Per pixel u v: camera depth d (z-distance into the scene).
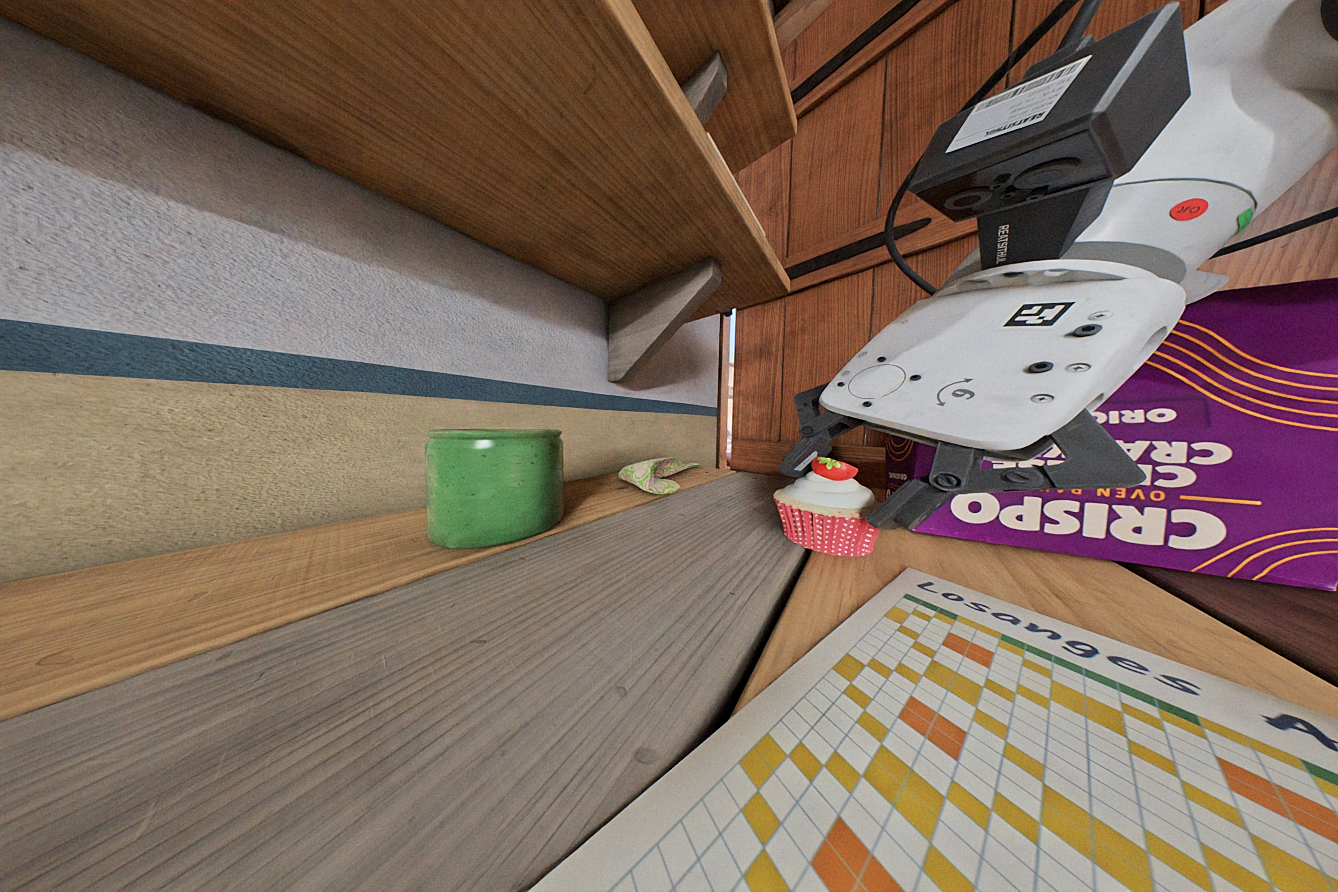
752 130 0.369
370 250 0.226
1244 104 0.088
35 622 0.103
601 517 0.230
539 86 0.152
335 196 0.210
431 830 0.051
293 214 0.196
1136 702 0.076
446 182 0.213
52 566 0.142
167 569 0.140
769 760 0.062
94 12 0.126
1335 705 0.076
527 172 0.204
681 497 0.287
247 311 0.183
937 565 0.151
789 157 0.606
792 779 0.058
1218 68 0.091
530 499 0.178
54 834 0.050
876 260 0.491
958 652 0.092
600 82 0.150
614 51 0.137
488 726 0.069
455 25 0.129
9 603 0.113
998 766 0.061
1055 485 0.105
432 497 0.165
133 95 0.152
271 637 0.097
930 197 0.099
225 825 0.052
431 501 0.166
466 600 0.118
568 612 0.111
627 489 0.320
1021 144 0.074
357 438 0.225
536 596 0.121
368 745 0.065
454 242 0.269
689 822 0.052
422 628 0.101
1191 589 0.131
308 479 0.206
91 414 0.148
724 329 0.741
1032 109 0.072
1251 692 0.079
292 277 0.196
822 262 0.549
